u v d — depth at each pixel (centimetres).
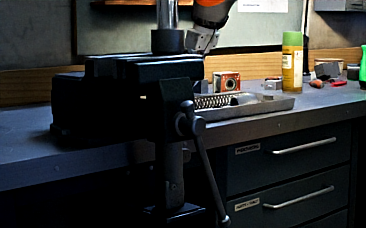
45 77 171.8
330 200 172.5
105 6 182.6
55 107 124.3
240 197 145.5
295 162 158.7
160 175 113.2
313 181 165.4
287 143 155.4
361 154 240.8
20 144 113.9
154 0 185.7
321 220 170.5
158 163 113.2
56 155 105.5
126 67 99.9
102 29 182.8
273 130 145.8
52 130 124.4
